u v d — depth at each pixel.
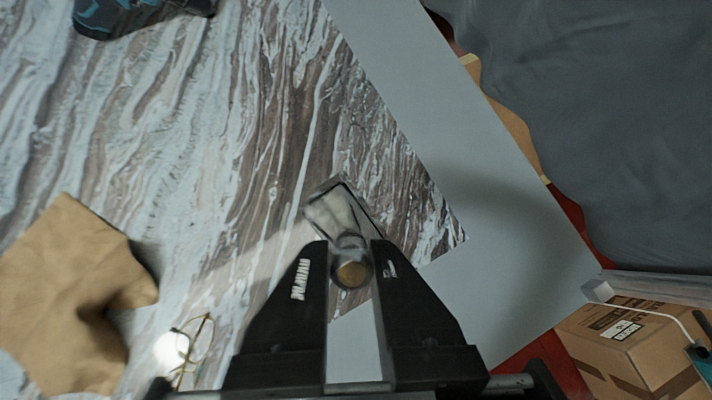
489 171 0.503
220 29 0.526
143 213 0.454
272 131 0.493
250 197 0.469
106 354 0.389
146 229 0.449
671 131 0.312
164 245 0.446
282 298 0.129
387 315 0.123
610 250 0.463
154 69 0.503
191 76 0.504
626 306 1.009
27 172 0.455
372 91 0.519
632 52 0.330
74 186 0.455
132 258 0.401
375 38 0.542
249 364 0.097
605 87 0.370
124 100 0.488
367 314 0.445
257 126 0.493
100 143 0.471
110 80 0.494
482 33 0.500
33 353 0.387
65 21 0.510
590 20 0.344
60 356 0.369
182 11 0.528
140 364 0.412
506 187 0.499
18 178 0.453
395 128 0.508
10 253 0.429
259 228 0.460
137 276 0.406
